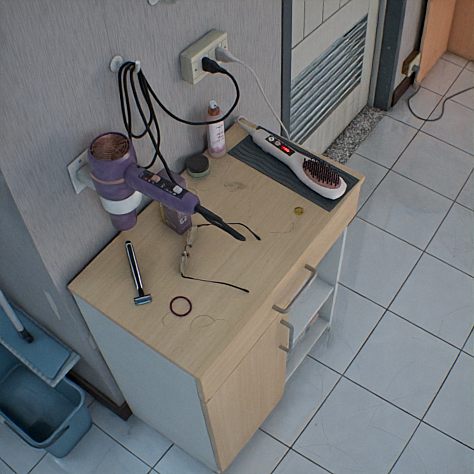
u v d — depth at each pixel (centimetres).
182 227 132.3
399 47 243.6
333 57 219.8
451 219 230.7
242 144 150.1
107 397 182.3
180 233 133.2
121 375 156.0
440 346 197.8
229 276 127.0
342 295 211.9
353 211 150.9
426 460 173.8
